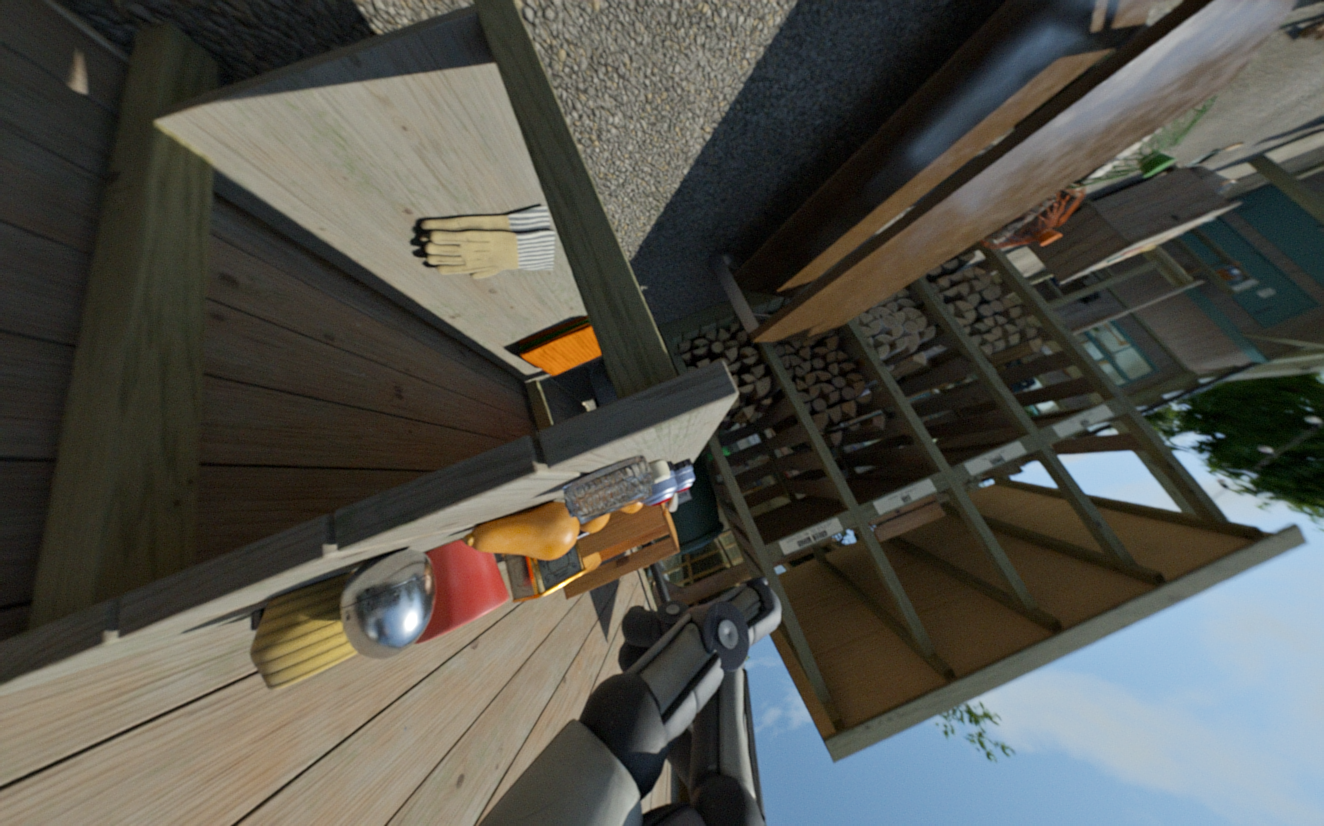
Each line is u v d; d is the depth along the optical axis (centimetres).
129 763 25.3
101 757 24.3
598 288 26.5
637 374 24.2
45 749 22.6
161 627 19.8
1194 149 234.9
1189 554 132.6
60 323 30.0
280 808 31.7
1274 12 58.8
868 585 183.9
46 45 35.9
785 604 137.5
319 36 48.8
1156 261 299.6
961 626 140.8
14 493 25.0
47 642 18.9
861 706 125.8
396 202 54.1
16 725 22.0
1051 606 134.2
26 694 22.7
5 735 21.6
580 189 29.5
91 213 34.6
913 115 86.0
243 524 37.1
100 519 24.0
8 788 21.1
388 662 46.2
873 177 103.8
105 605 19.3
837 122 98.2
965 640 134.5
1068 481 142.8
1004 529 181.3
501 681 64.9
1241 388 1413.1
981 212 93.4
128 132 36.6
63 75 36.4
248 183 44.9
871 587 181.6
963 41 88.6
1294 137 306.0
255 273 48.8
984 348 167.8
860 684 133.8
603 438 20.0
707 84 75.1
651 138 81.9
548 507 37.4
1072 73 93.2
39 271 29.9
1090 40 84.3
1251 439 1379.2
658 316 168.7
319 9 46.6
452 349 94.8
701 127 84.0
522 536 34.2
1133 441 152.1
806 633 168.6
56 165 33.4
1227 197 476.5
